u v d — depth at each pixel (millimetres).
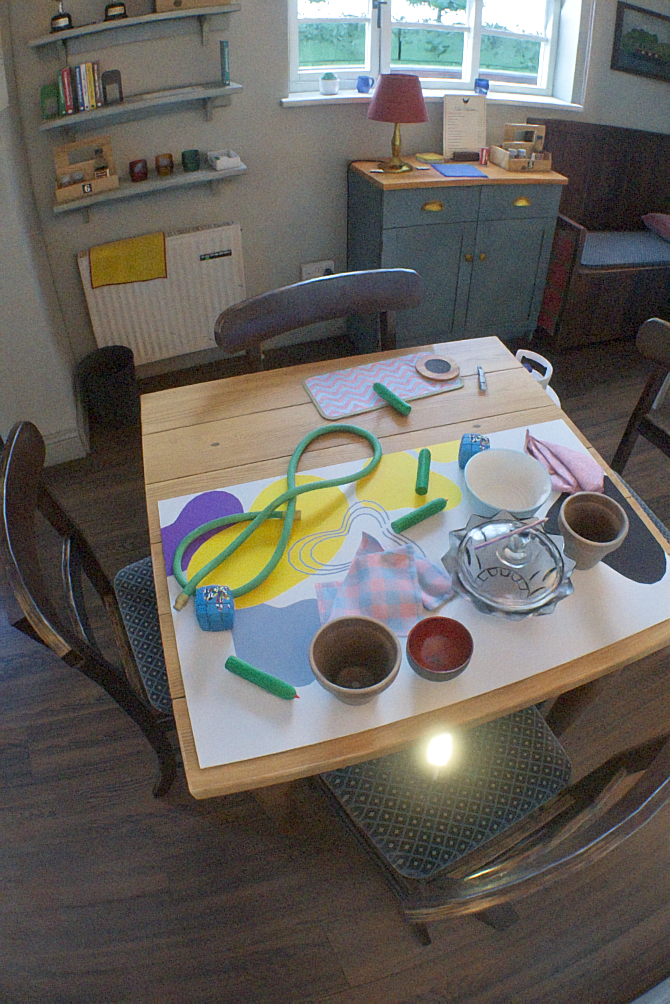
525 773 929
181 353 2511
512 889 464
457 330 2630
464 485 1066
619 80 2356
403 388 1271
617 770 776
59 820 1213
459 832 855
